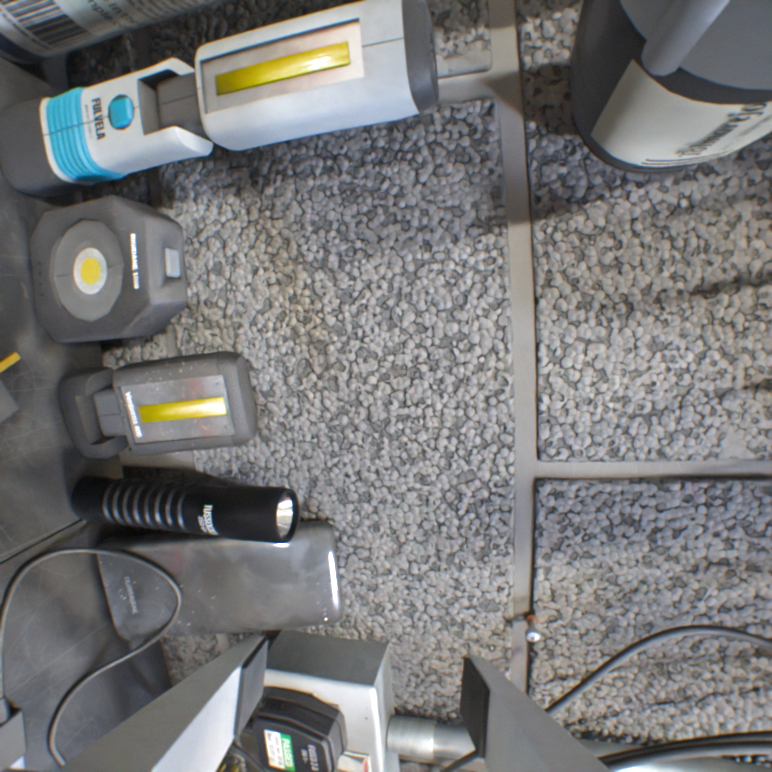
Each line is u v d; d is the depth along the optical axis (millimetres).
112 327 229
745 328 218
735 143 138
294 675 278
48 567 245
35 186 225
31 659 232
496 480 265
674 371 231
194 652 358
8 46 216
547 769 86
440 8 223
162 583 279
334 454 288
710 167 208
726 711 255
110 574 275
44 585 242
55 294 238
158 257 223
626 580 256
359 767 272
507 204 240
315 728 254
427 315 258
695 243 217
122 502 251
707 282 219
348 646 306
